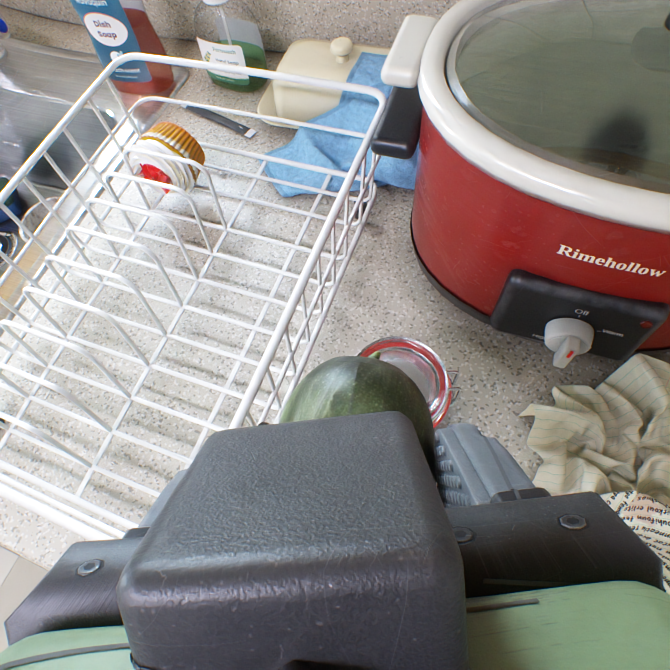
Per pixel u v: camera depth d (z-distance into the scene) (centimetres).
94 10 51.0
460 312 43.3
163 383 42.8
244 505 5.2
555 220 27.8
